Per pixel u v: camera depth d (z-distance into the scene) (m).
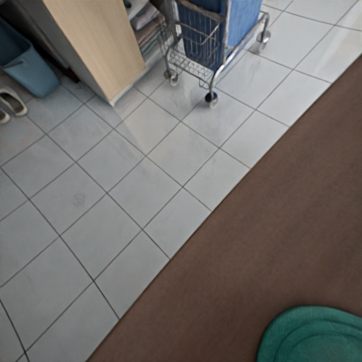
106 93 1.147
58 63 1.310
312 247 0.156
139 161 1.085
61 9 0.848
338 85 0.201
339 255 0.152
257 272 0.155
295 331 0.134
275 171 0.181
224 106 1.122
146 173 1.051
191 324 0.151
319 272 0.150
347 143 0.180
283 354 0.131
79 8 0.882
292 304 0.146
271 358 0.132
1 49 1.413
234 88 1.152
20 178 1.157
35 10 0.947
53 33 1.002
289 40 1.195
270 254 0.158
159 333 0.152
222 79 1.189
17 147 1.238
